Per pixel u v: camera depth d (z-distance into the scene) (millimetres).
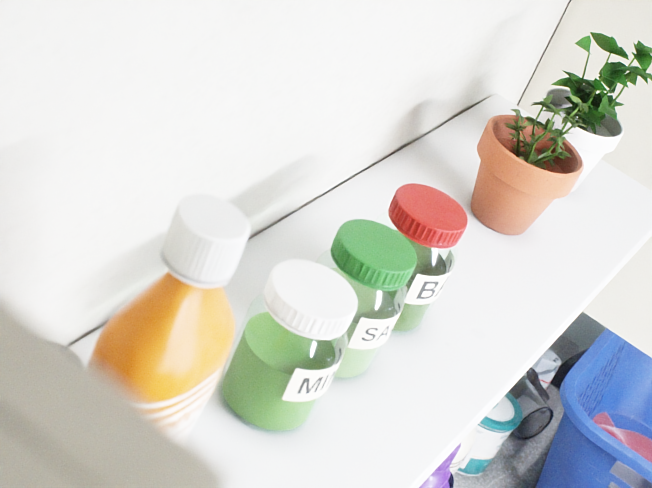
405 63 1174
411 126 1303
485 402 1021
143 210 884
